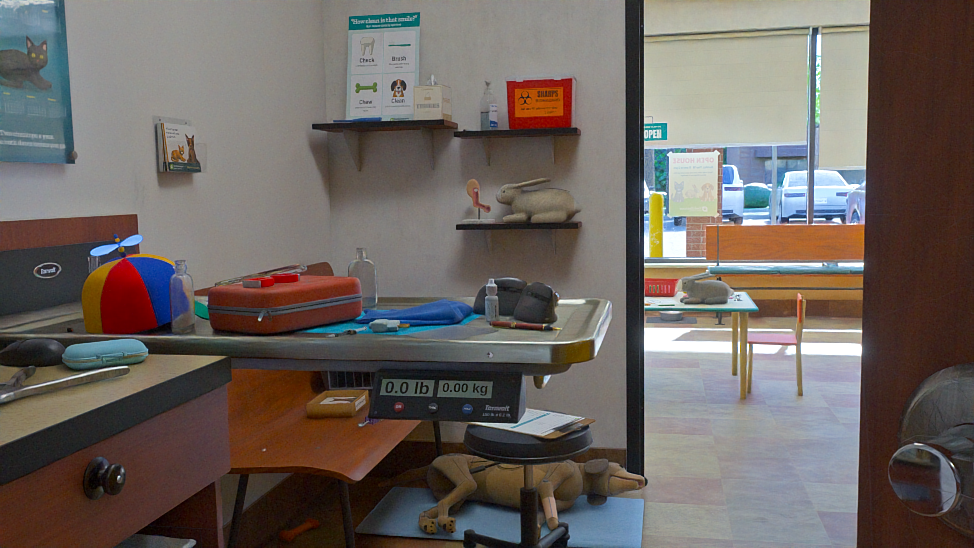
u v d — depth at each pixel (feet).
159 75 7.639
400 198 11.323
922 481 1.271
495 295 5.756
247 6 9.244
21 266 5.840
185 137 7.896
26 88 5.950
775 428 13.631
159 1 7.637
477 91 10.983
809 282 24.794
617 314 10.928
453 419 4.464
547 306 5.390
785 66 24.650
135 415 3.770
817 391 15.989
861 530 1.584
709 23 24.601
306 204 10.771
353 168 11.406
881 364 1.530
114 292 5.217
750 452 12.439
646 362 18.908
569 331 5.041
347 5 11.197
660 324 24.033
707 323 24.049
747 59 24.833
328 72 11.338
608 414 11.081
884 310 1.518
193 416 4.269
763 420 14.104
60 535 3.331
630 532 9.504
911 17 1.442
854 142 24.489
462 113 11.049
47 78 6.152
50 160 6.184
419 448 11.617
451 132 11.102
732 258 24.663
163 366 4.349
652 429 13.708
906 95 1.459
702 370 17.985
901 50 1.459
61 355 4.452
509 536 9.462
